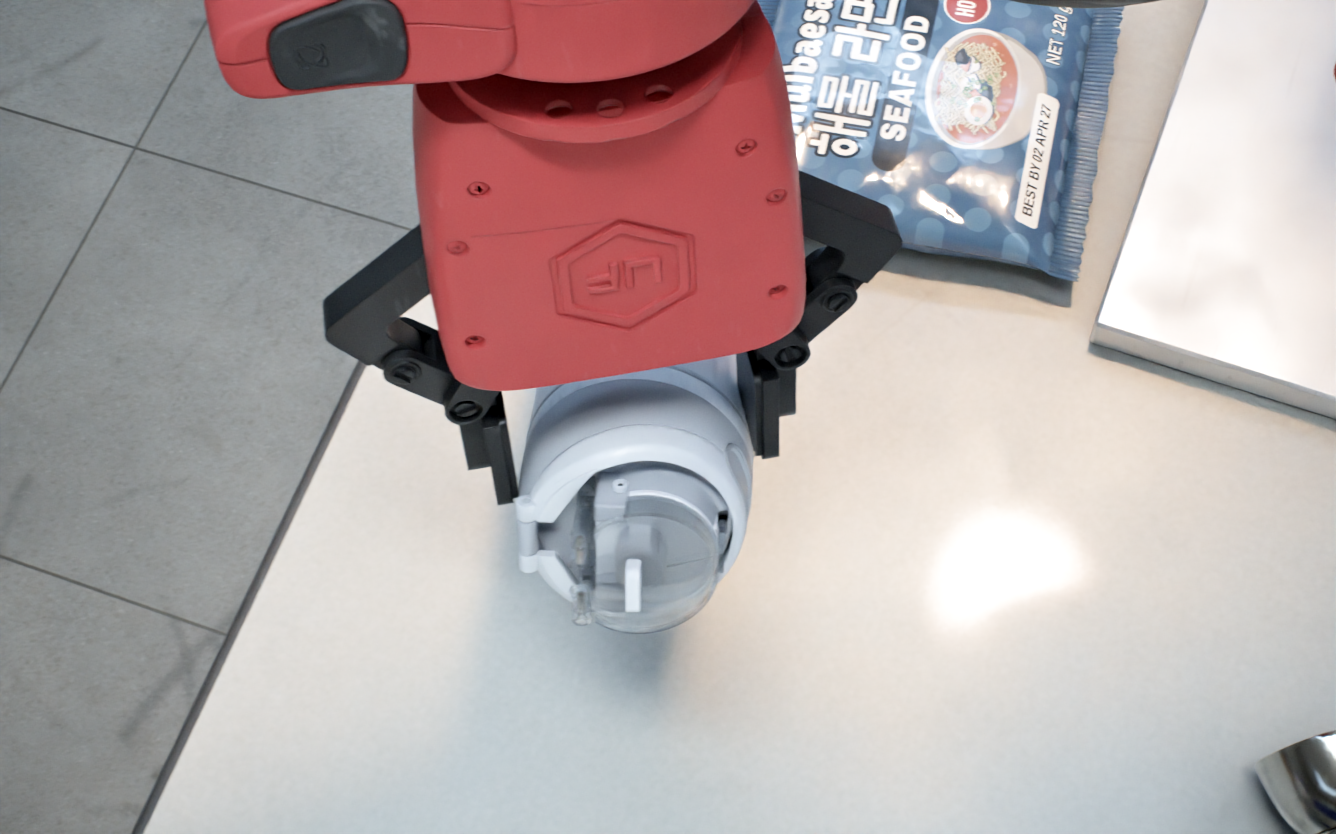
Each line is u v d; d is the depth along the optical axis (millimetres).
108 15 1854
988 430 787
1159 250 797
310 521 787
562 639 759
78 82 1822
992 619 752
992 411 790
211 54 1827
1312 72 830
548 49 423
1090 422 785
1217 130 821
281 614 770
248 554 1605
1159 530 764
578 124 449
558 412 582
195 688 1558
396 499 789
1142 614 749
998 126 808
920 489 777
